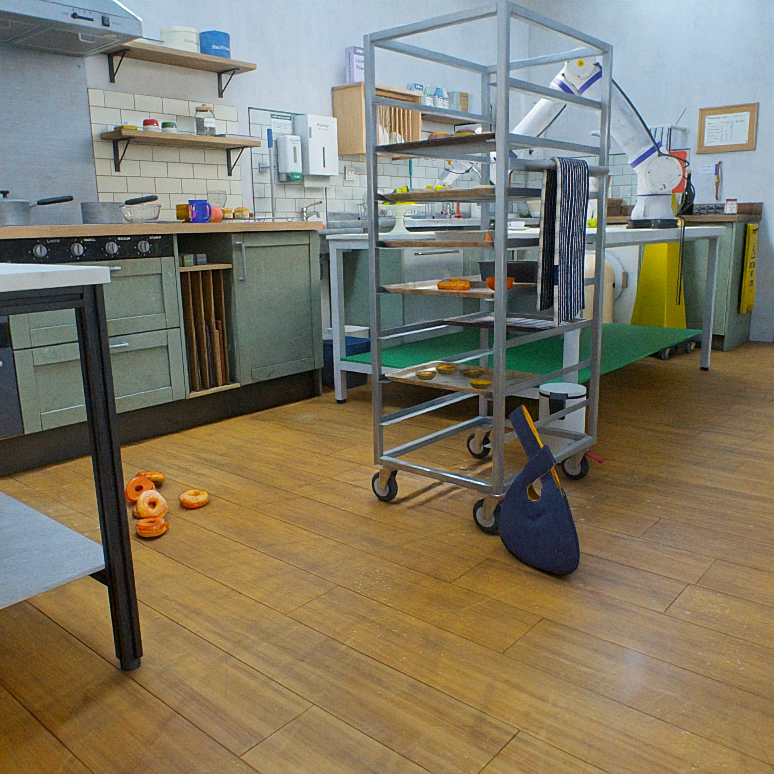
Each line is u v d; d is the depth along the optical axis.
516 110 5.522
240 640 1.550
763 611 1.614
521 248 2.805
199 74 3.632
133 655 1.454
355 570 1.858
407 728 1.266
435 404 2.447
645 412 3.324
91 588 1.787
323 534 2.081
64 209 3.192
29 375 2.591
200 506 2.300
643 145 3.162
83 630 1.598
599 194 2.256
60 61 3.090
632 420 3.195
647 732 1.240
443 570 1.848
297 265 3.521
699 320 4.878
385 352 3.683
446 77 5.162
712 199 5.227
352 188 4.566
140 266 2.873
